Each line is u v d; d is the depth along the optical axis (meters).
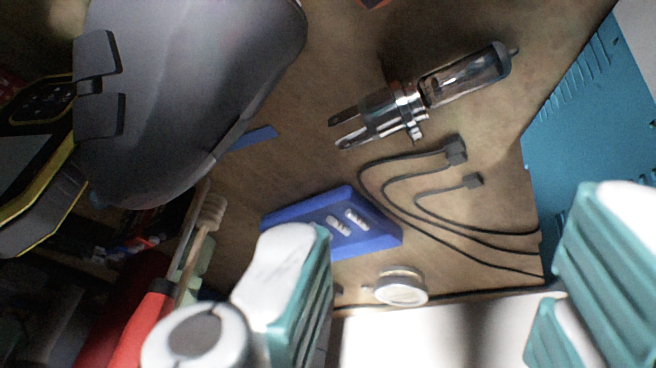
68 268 0.524
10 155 0.191
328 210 0.316
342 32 0.190
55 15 0.207
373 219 0.295
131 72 0.161
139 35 0.159
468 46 0.186
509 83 0.199
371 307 0.472
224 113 0.166
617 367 0.054
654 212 0.056
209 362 0.053
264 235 0.076
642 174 0.132
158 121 0.162
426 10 0.175
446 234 0.323
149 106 0.161
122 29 0.161
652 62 0.136
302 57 0.205
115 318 0.393
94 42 0.164
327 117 0.237
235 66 0.159
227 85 0.161
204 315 0.059
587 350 0.067
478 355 0.396
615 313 0.054
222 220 0.361
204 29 0.154
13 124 0.208
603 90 0.159
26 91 0.229
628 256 0.053
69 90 0.215
